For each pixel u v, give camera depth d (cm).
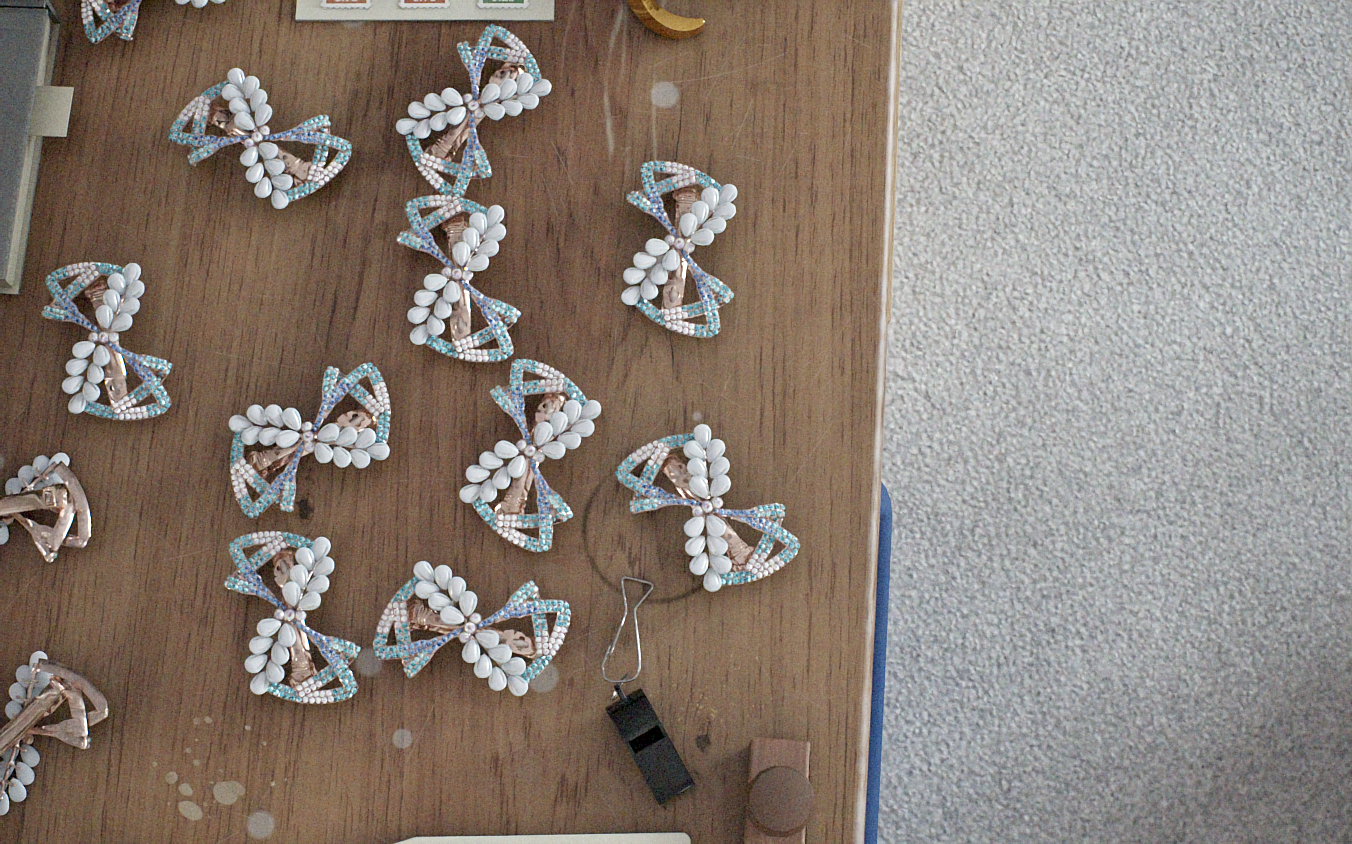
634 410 97.0
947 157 184.1
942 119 184.9
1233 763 171.5
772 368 97.4
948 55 186.3
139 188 99.8
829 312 98.1
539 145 100.1
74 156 100.3
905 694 173.1
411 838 92.1
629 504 96.0
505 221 99.2
